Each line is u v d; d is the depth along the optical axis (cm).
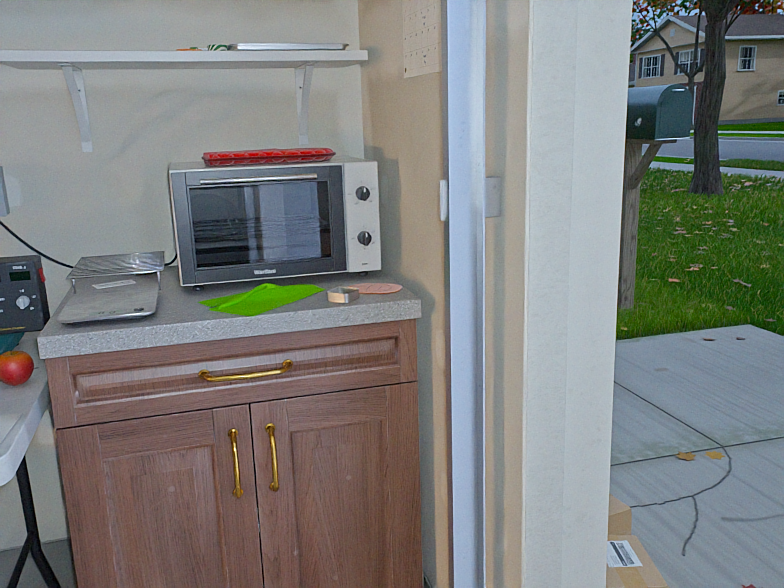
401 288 153.3
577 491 117.1
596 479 117.6
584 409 113.9
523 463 113.1
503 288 113.8
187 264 152.6
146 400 137.1
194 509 144.8
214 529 147.5
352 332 145.3
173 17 174.0
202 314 138.0
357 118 191.1
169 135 179.6
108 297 146.2
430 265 147.9
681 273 547.4
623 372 346.9
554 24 98.1
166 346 135.9
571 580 120.8
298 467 149.5
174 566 146.3
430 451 160.5
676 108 376.8
